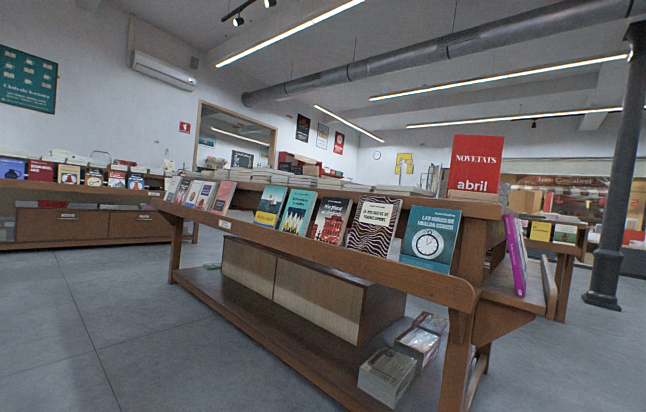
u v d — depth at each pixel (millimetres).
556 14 2511
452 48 3132
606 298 2808
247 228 1142
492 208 673
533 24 2631
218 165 10661
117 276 2104
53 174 2431
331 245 841
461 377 729
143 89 4519
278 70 5634
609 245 2834
